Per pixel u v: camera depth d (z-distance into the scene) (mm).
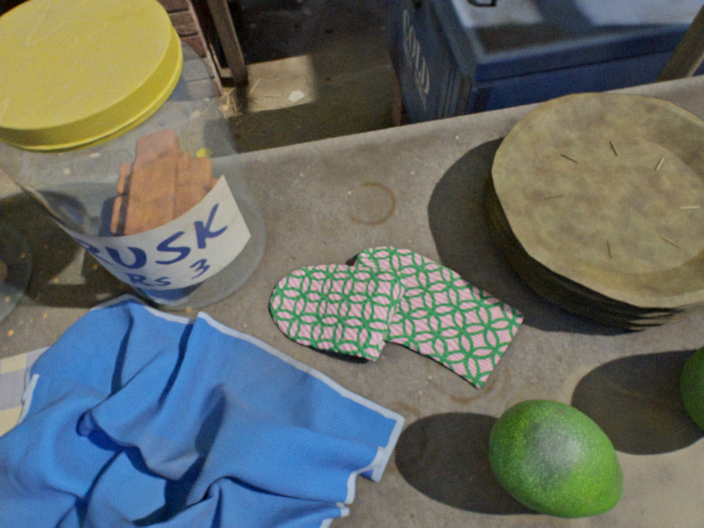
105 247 303
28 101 233
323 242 419
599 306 338
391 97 1690
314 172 456
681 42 629
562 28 702
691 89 475
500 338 363
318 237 421
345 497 314
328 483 313
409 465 328
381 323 358
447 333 367
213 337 377
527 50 686
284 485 295
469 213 423
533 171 393
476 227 415
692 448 322
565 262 340
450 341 364
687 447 322
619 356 354
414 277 392
